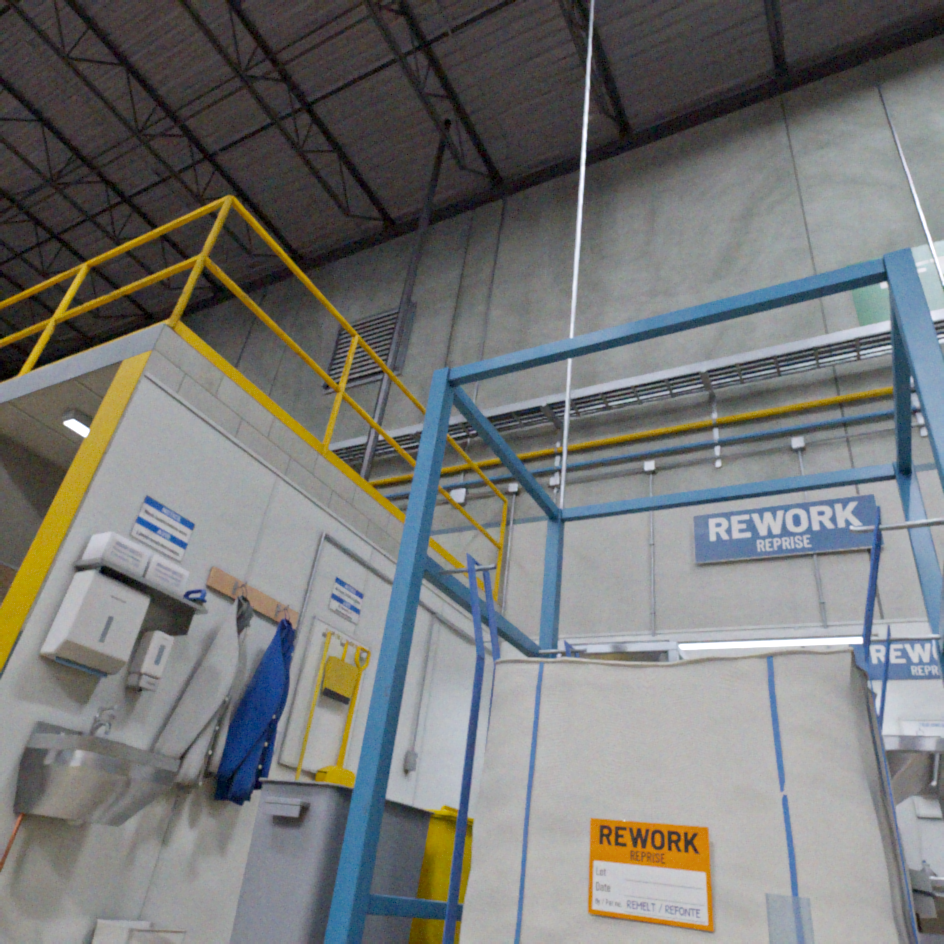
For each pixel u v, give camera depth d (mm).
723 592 5274
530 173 9282
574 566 6006
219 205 4028
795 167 7196
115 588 2803
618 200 8295
